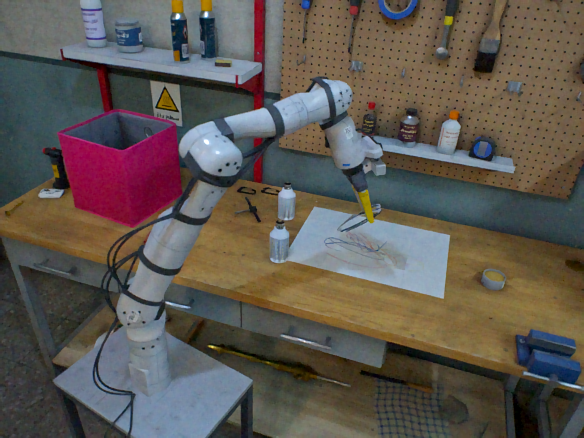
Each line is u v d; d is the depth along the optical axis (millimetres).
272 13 1554
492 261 1519
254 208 1684
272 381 1921
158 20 1694
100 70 1854
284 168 1840
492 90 1441
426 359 2110
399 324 1259
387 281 1407
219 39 1658
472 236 1636
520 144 1495
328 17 1484
